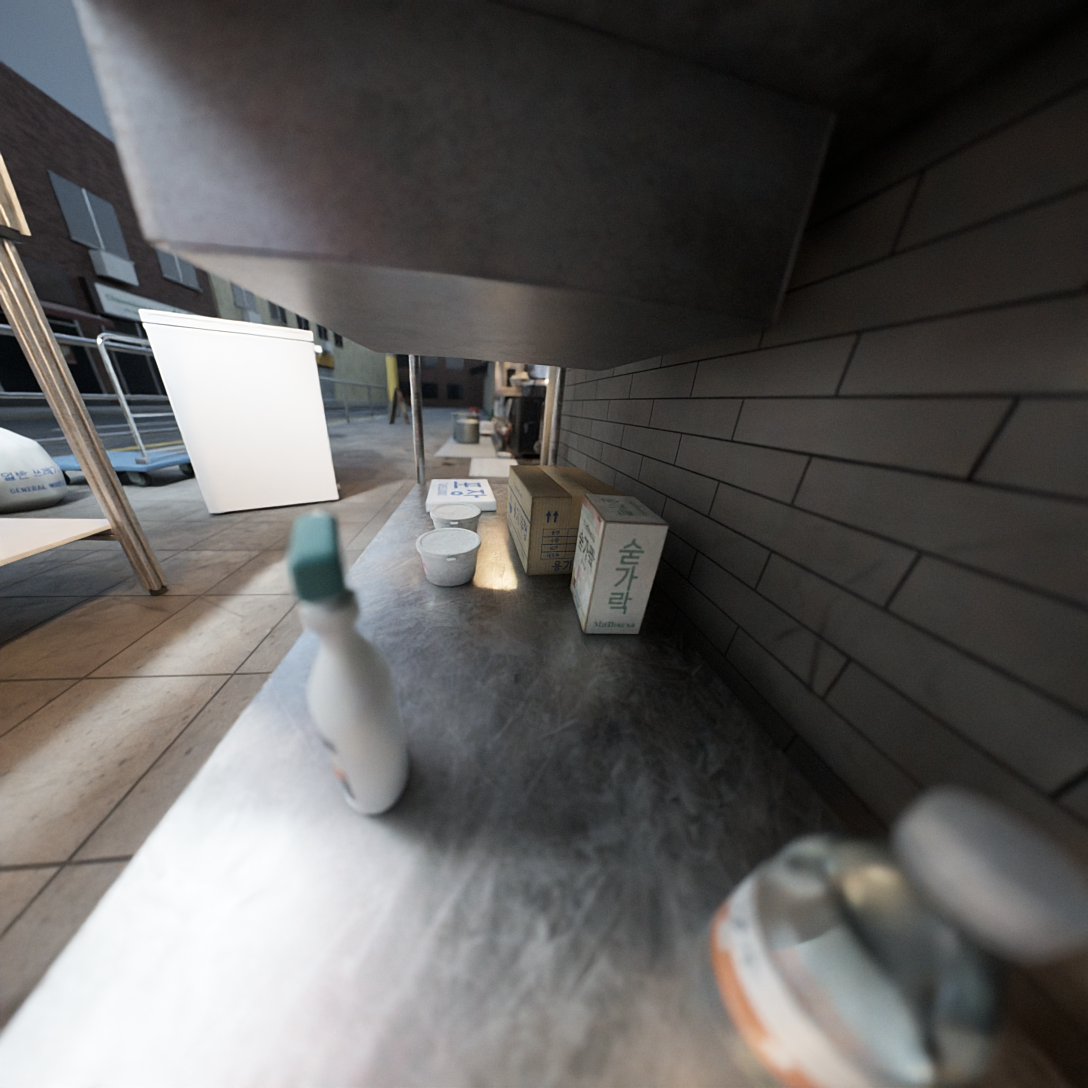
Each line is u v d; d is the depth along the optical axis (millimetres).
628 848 225
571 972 168
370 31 163
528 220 214
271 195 187
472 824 234
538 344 451
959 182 199
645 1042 147
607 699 354
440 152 191
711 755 296
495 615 488
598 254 229
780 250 245
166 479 1857
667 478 572
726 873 213
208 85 162
